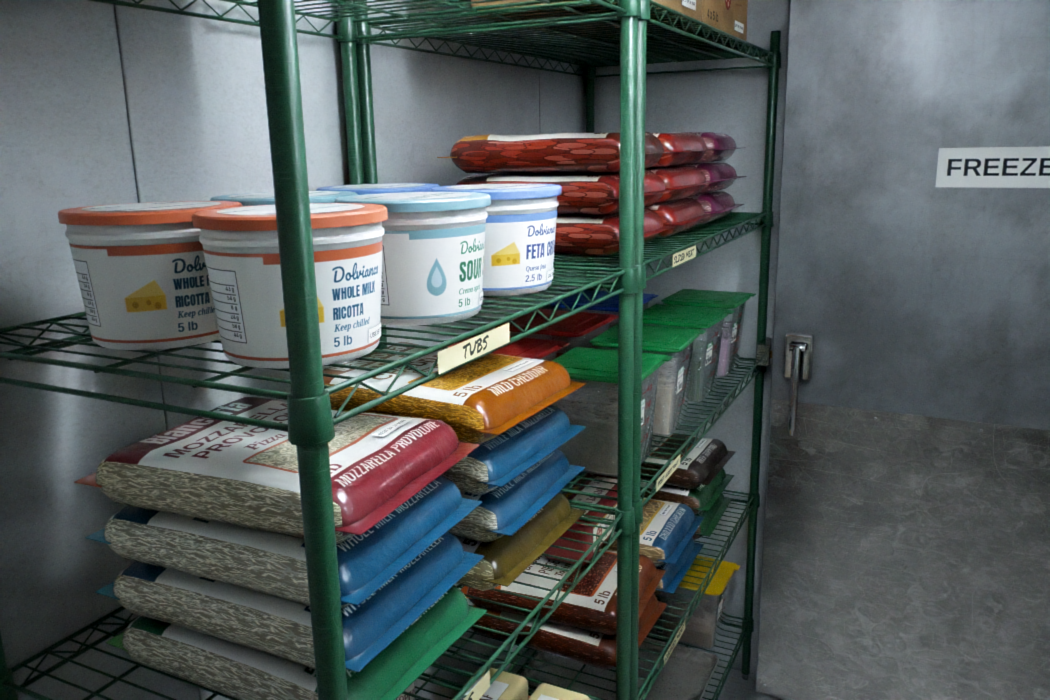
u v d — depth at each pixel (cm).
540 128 219.5
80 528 109.9
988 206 195.9
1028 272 195.2
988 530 211.0
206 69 121.6
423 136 172.1
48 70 100.7
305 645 84.0
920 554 219.7
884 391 215.1
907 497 218.1
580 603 162.6
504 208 105.6
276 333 74.0
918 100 197.6
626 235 128.2
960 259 200.9
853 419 219.9
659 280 245.5
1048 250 192.5
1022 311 197.4
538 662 231.7
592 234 143.5
